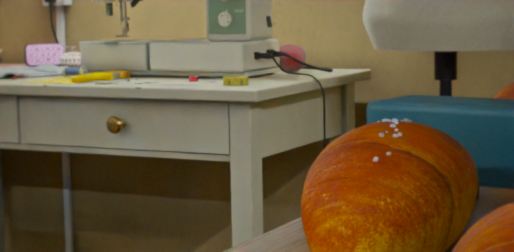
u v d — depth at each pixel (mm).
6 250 2959
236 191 1982
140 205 2740
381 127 426
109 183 2776
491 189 565
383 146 410
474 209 514
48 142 2170
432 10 1963
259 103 1981
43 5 2767
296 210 2539
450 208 397
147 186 2724
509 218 259
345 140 424
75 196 2831
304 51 2355
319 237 385
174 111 2026
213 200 2640
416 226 381
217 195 2633
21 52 2857
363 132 425
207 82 2105
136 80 2193
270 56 2186
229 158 1989
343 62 2442
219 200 2632
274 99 2062
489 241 253
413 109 520
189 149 2020
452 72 2059
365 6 2089
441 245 399
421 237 383
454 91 2332
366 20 2079
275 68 2289
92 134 2118
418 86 2368
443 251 411
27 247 2924
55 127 2157
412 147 409
